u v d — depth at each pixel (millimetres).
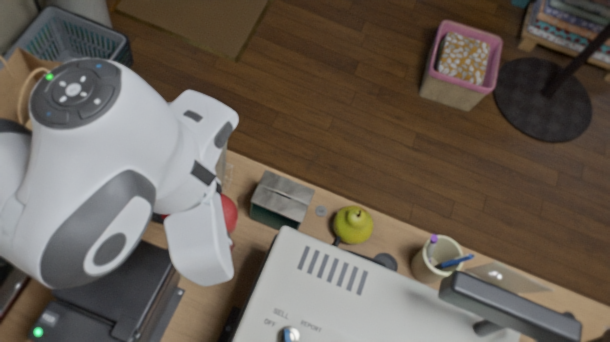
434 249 1034
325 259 820
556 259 2105
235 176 1087
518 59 2530
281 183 994
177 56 2296
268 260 809
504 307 677
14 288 923
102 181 411
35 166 397
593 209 2231
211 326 949
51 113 388
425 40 2531
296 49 2404
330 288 801
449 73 2233
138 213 438
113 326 811
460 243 2079
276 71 2333
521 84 2446
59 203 396
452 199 2163
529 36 2508
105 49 1937
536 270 2072
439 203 2147
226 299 973
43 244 394
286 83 2312
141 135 419
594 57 2487
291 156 2152
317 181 2116
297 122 2229
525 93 2422
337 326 778
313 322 776
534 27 2488
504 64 2510
